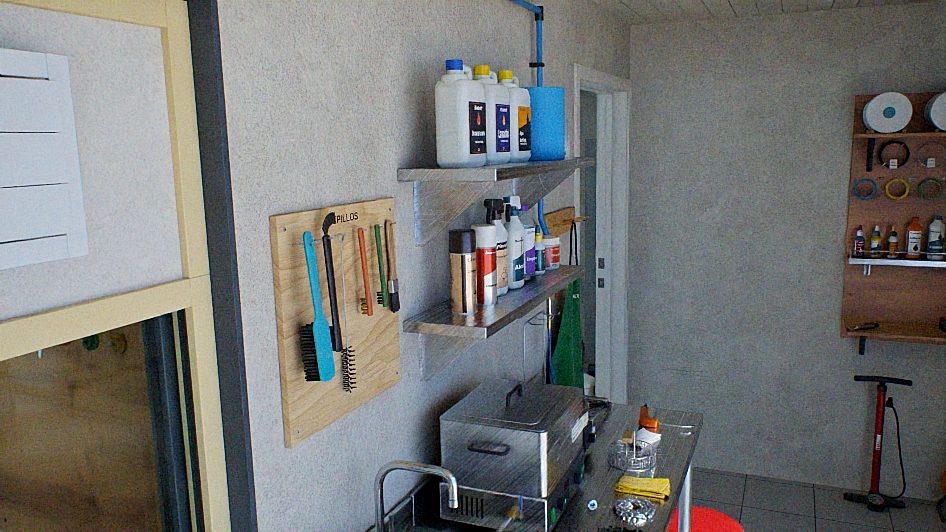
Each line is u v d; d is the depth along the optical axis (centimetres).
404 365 176.3
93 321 102.0
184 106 115.3
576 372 294.7
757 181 378.5
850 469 384.0
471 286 178.5
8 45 90.8
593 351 577.9
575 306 290.4
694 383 407.8
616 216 403.2
